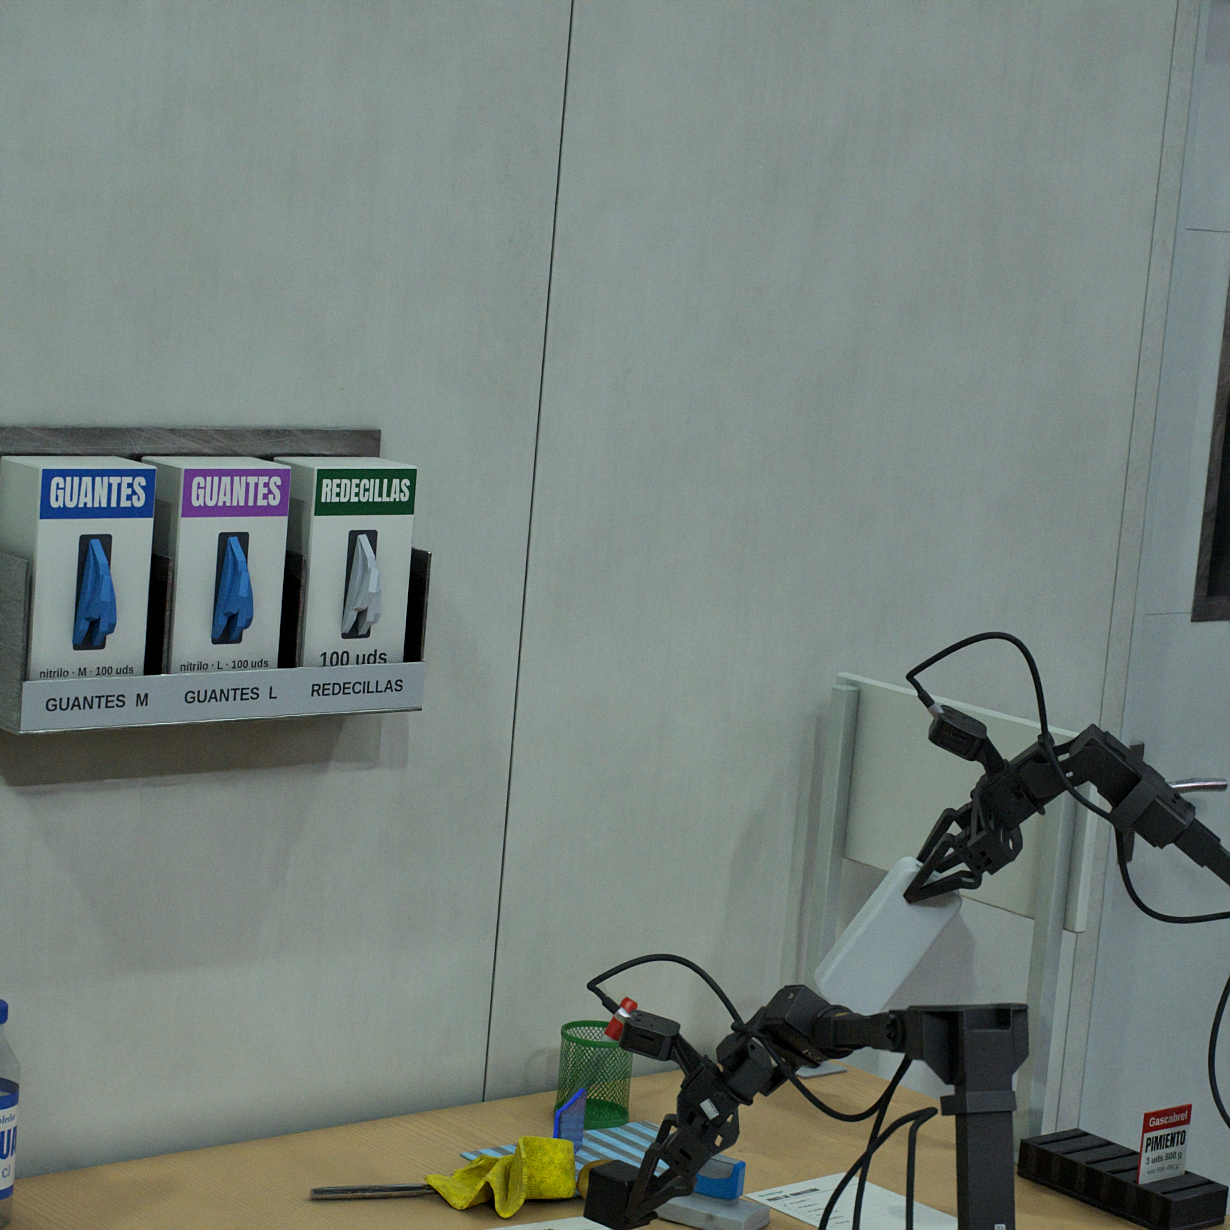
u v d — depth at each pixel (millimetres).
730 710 3603
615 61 3339
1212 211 4084
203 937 3181
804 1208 3177
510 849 3425
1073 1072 4105
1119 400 3949
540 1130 3358
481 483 3316
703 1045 3663
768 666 3631
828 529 3657
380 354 3204
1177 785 4124
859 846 3618
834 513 3659
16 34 2882
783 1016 2678
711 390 3504
